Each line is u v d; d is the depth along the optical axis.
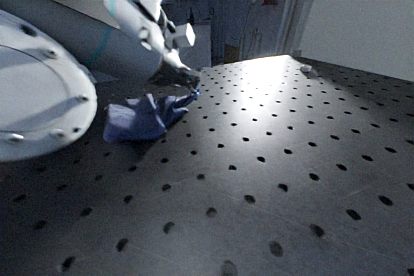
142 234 0.146
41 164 0.233
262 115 0.307
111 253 0.136
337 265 0.120
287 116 0.298
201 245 0.136
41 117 0.101
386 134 0.238
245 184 0.183
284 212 0.154
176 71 0.247
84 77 0.122
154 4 0.172
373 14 0.433
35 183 0.204
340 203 0.158
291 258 0.125
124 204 0.172
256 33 2.090
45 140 0.106
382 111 0.291
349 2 0.479
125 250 0.137
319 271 0.118
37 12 0.097
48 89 0.102
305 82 0.435
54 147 0.113
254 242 0.136
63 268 0.133
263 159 0.218
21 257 0.137
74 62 0.115
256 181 0.185
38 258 0.136
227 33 3.150
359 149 0.217
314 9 0.586
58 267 0.130
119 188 0.190
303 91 0.387
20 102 0.091
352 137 0.238
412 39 0.377
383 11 0.413
